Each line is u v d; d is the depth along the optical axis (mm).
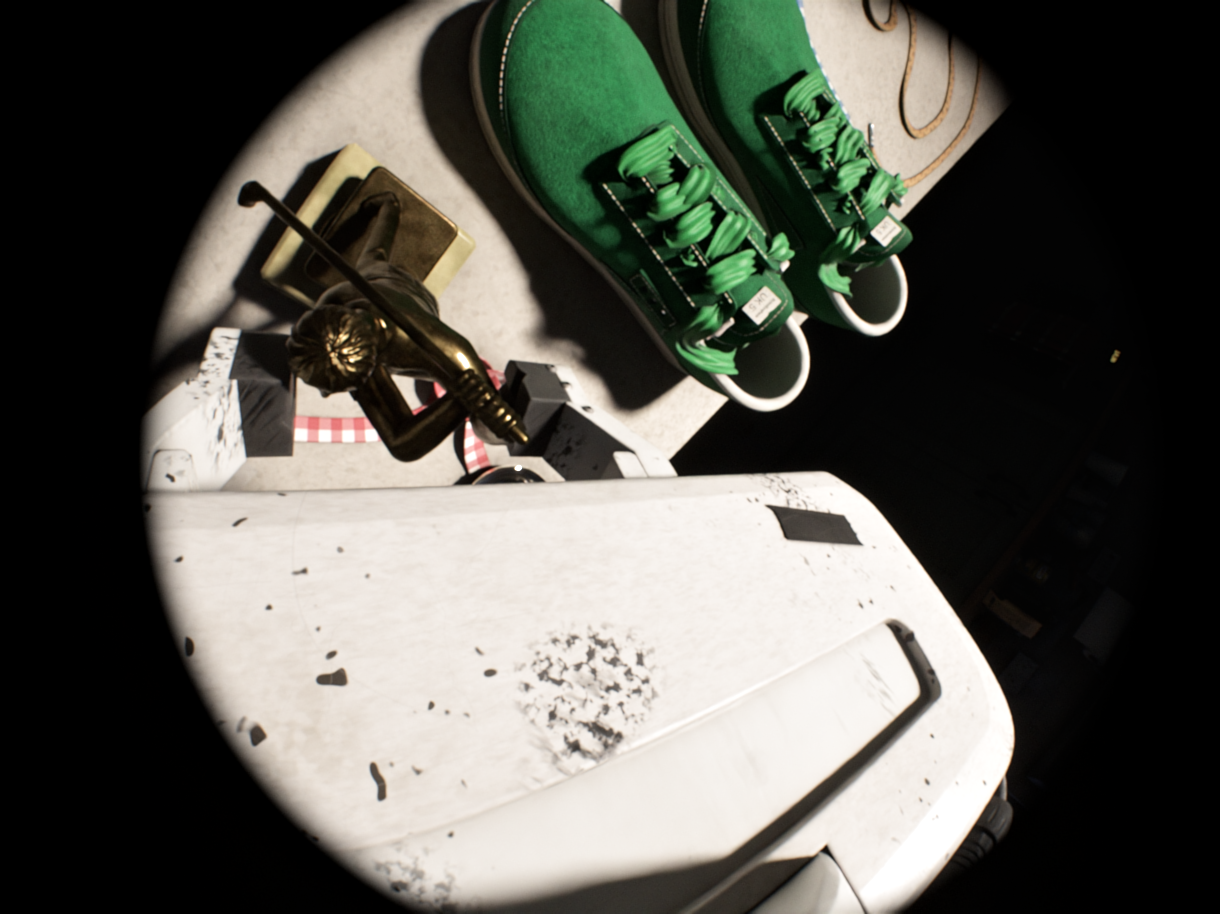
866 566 89
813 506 96
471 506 57
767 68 214
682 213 212
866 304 348
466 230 227
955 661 79
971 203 1802
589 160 199
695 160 212
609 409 336
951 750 62
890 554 97
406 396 252
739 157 260
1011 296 1676
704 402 389
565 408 99
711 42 204
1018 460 1405
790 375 303
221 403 60
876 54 302
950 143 400
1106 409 1297
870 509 108
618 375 326
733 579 69
